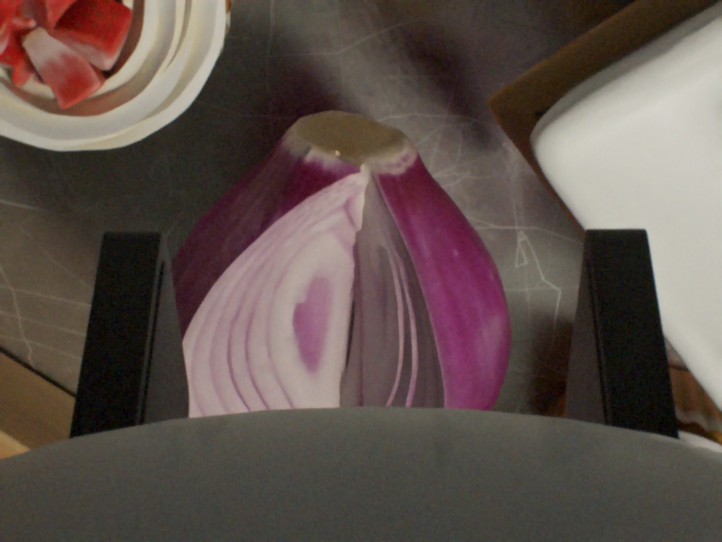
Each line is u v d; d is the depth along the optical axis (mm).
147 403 100
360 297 303
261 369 308
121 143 302
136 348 100
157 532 73
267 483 75
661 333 100
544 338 351
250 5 323
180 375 115
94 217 358
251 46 328
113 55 278
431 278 287
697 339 287
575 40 287
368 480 74
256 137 339
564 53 276
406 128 331
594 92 266
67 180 354
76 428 96
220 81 334
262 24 325
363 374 311
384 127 300
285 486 75
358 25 321
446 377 289
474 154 331
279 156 293
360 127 300
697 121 293
